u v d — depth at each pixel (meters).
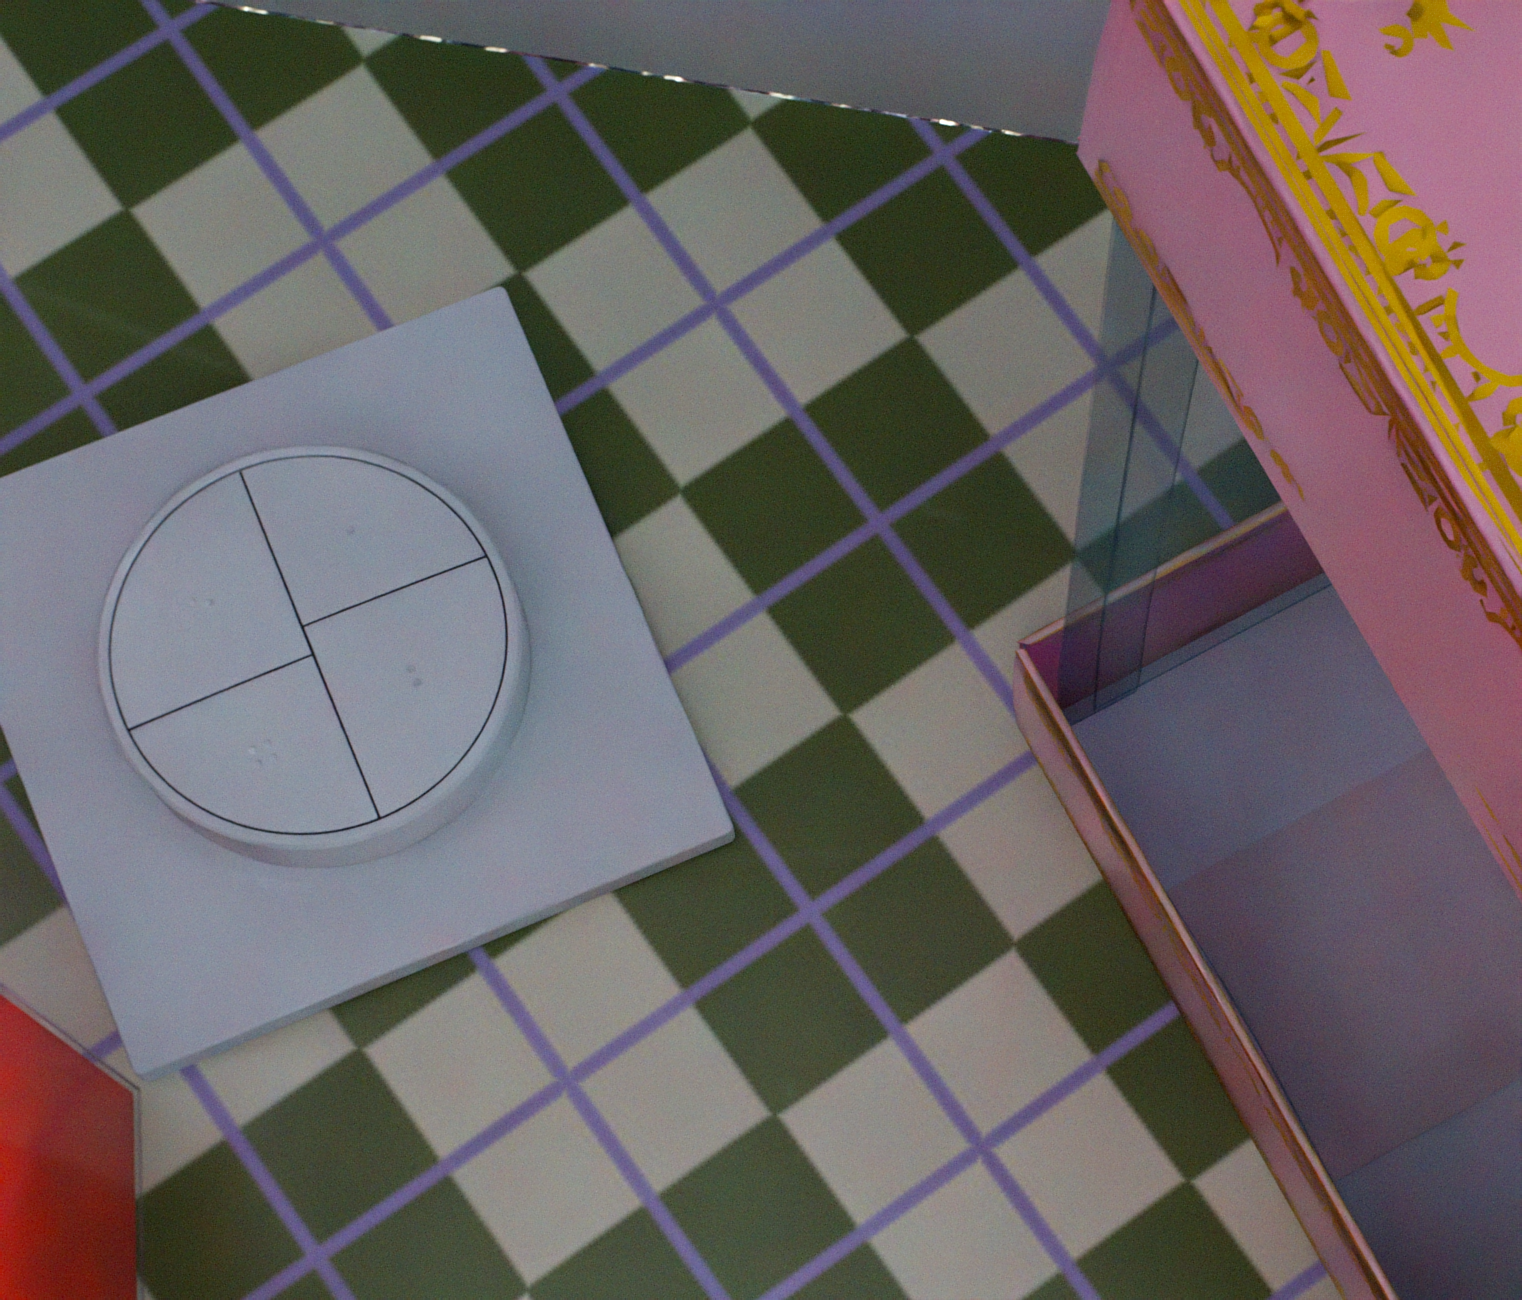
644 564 0.461
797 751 0.456
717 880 0.452
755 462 0.465
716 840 0.449
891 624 0.461
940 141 0.478
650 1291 0.439
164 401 0.464
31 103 0.473
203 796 0.434
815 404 0.468
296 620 0.439
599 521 0.457
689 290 0.471
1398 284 0.246
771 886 0.452
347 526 0.443
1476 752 0.265
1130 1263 0.443
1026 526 0.465
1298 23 0.250
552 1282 0.439
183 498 0.443
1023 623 0.462
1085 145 0.282
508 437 0.459
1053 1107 0.447
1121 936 0.453
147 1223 0.438
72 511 0.454
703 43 0.466
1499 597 0.245
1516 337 0.246
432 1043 0.445
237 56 0.476
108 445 0.456
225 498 0.443
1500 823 0.269
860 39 0.458
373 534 0.442
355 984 0.441
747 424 0.467
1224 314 0.270
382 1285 0.438
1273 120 0.248
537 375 0.461
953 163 0.477
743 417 0.467
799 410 0.468
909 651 0.460
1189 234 0.268
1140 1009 0.451
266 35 0.476
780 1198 0.443
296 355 0.466
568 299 0.470
